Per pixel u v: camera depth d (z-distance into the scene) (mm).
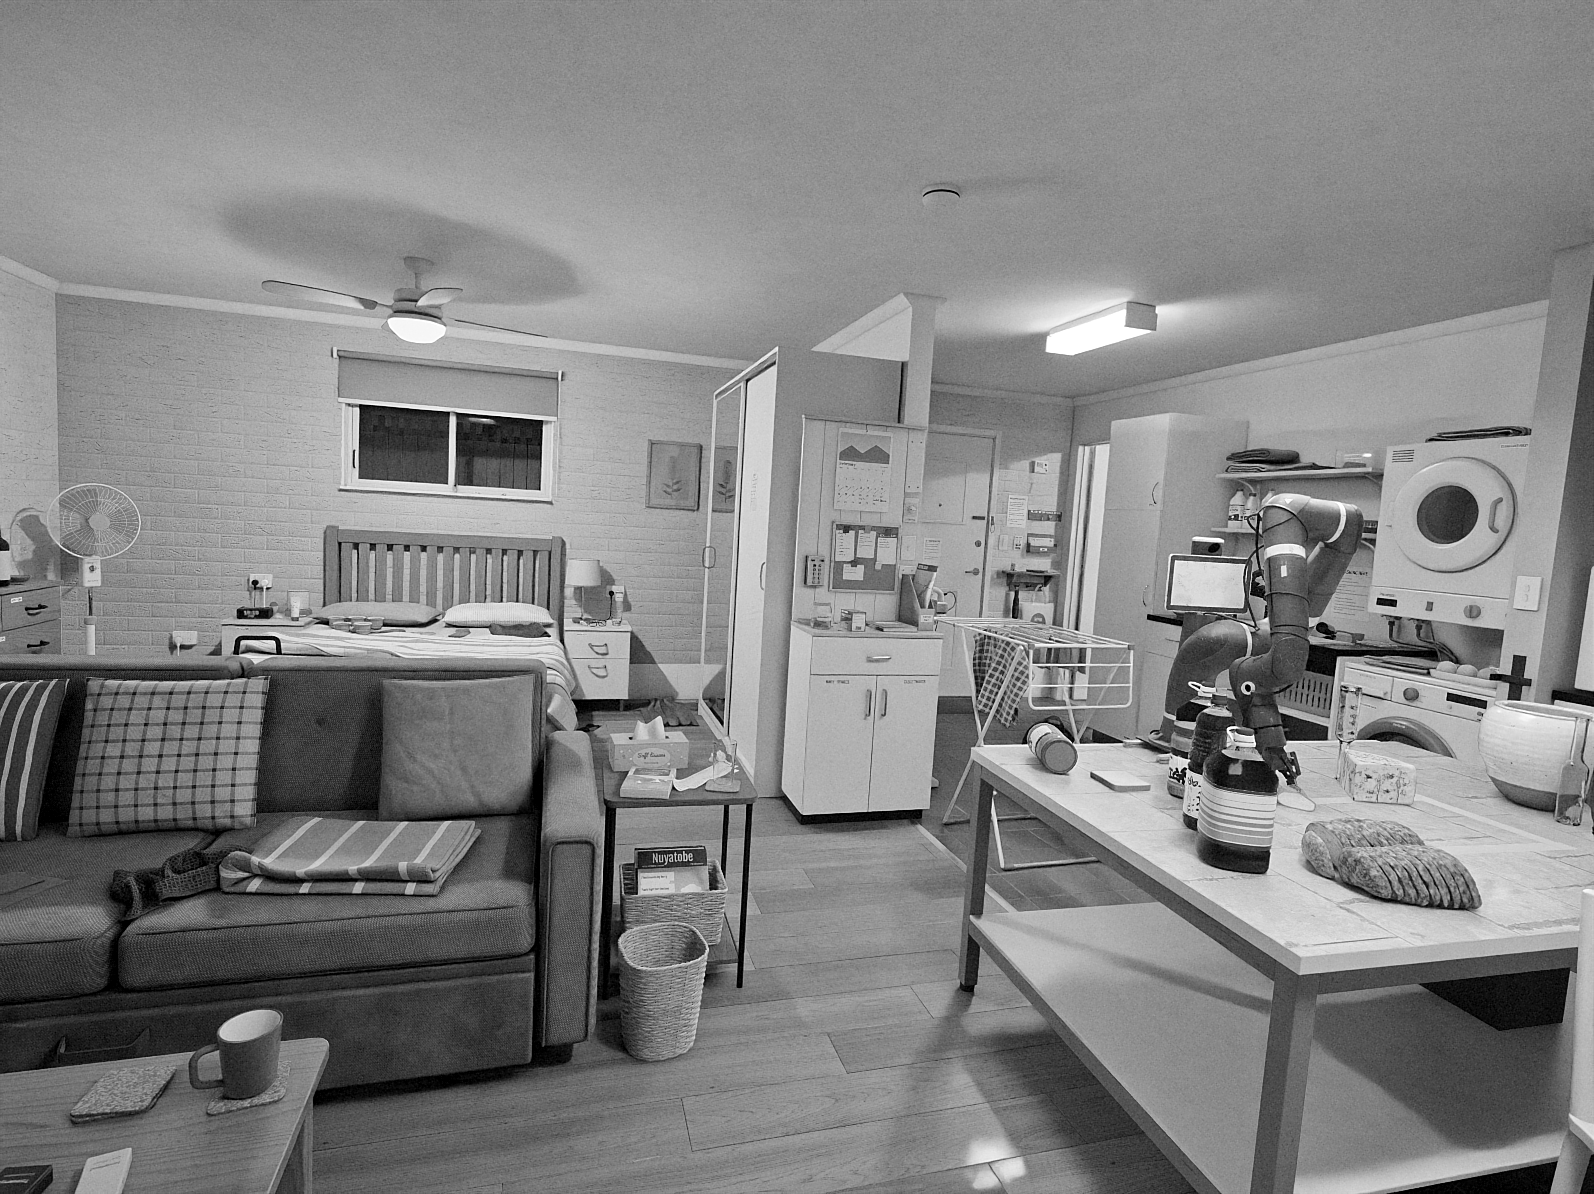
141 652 4844
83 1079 1205
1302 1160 1458
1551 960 1389
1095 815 1814
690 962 1954
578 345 5325
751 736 4075
